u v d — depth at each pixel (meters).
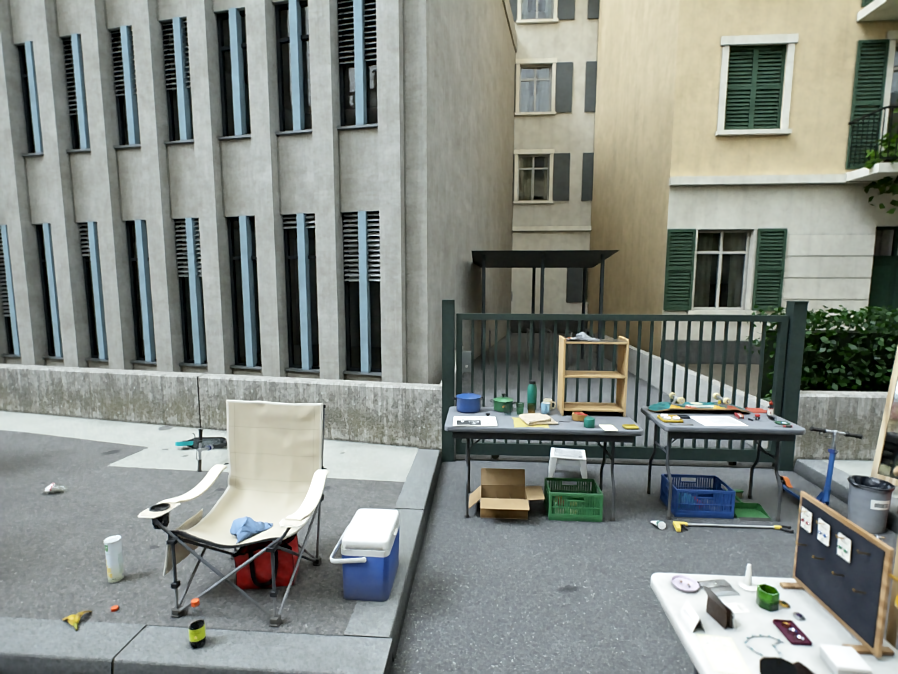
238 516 2.730
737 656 1.386
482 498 3.687
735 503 3.881
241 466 2.891
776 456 3.683
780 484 3.643
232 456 2.895
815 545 1.618
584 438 3.550
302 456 2.848
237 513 2.748
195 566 2.590
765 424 3.598
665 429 3.565
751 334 4.576
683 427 3.537
